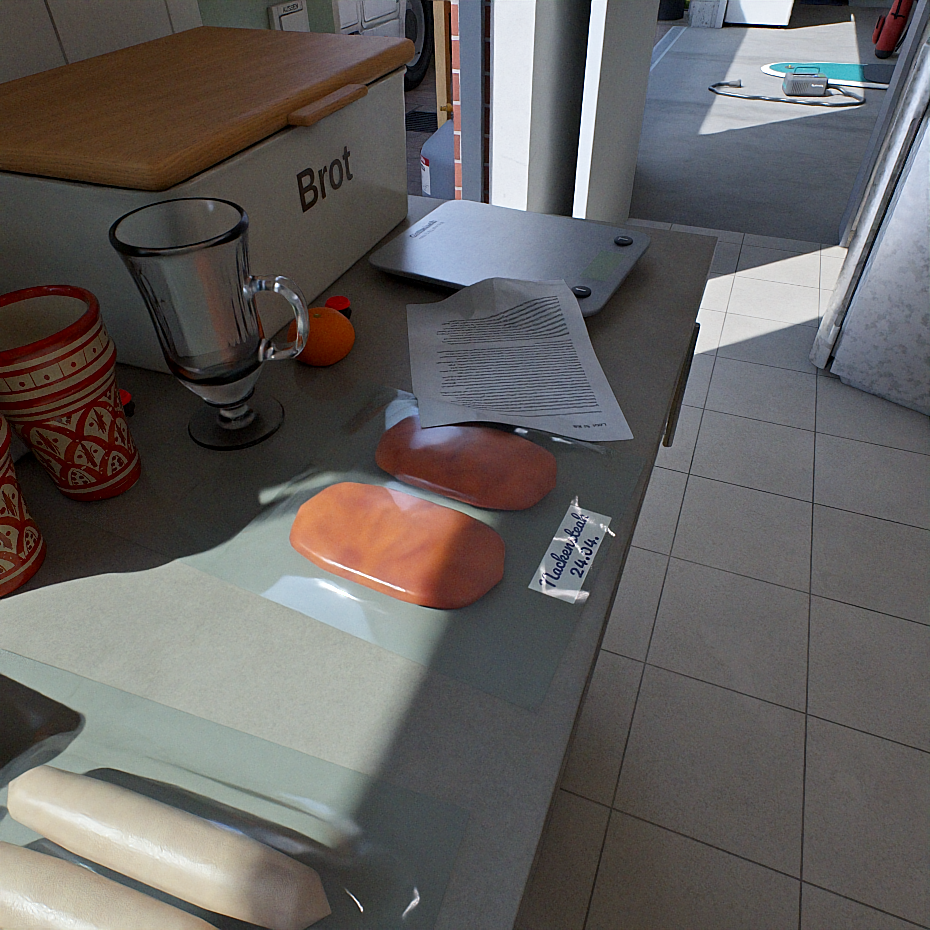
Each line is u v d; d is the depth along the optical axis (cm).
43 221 47.5
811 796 117.8
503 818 28.9
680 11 666.0
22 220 48.2
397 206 73.5
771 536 162.5
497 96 198.4
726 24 644.1
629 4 206.0
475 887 26.9
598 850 111.8
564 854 111.5
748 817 115.3
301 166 55.4
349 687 33.5
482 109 200.3
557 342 56.8
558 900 106.6
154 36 72.9
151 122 46.7
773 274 263.0
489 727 31.9
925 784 119.0
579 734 126.6
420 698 33.0
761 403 201.7
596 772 121.3
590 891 107.4
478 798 29.5
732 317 239.1
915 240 174.4
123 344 53.2
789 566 155.6
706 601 148.7
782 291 252.7
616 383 52.4
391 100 66.6
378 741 31.4
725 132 396.6
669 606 147.8
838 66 503.1
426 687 33.5
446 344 56.8
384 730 31.8
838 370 204.5
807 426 193.3
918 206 170.4
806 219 301.6
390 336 58.0
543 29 191.1
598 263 63.2
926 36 231.5
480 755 30.9
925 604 147.3
